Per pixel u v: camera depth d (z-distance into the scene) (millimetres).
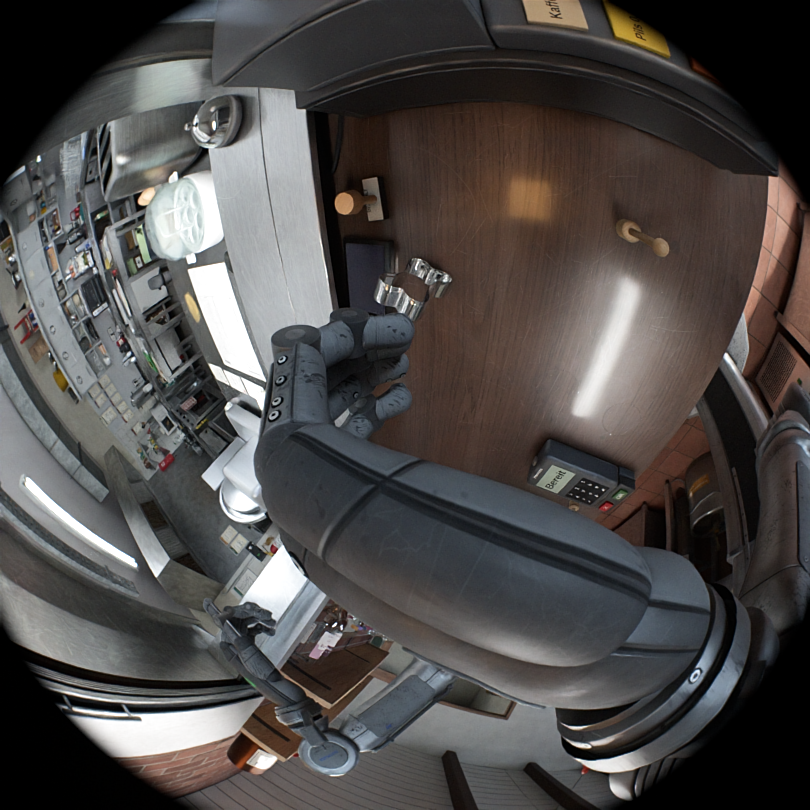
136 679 110
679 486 1107
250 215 259
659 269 159
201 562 2180
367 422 150
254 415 865
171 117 136
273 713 455
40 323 972
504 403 372
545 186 173
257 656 204
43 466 831
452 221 244
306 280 297
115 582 894
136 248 2073
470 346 341
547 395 328
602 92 51
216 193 249
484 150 173
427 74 86
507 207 207
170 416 3273
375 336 100
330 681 583
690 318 162
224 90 116
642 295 187
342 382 135
